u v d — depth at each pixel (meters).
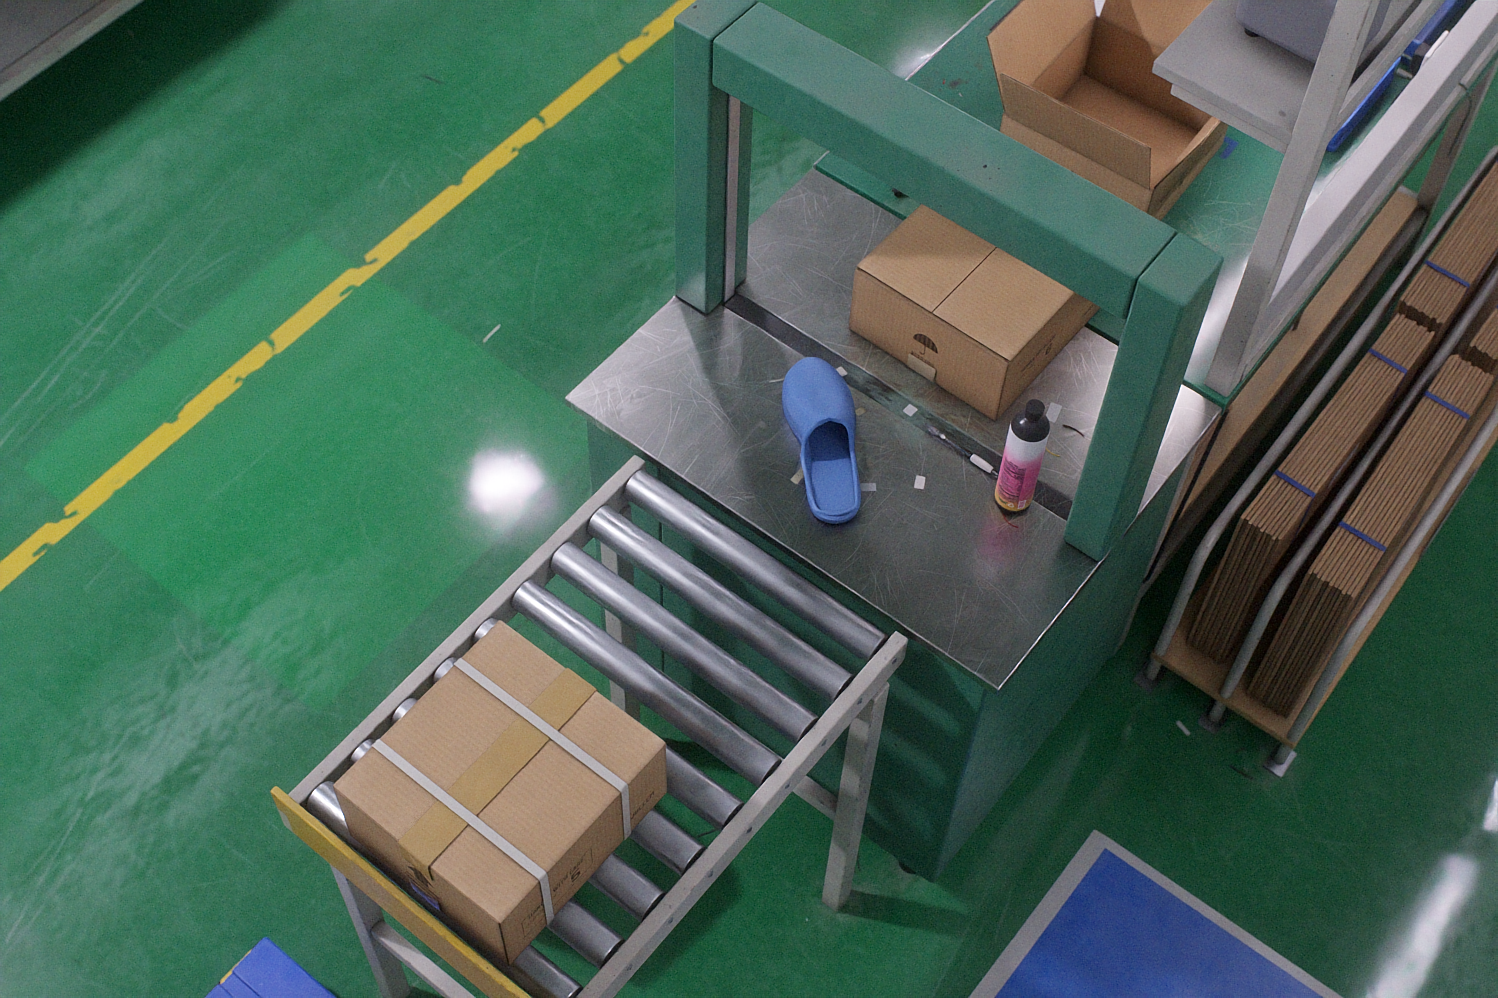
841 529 2.564
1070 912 3.085
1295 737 3.162
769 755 2.368
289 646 3.368
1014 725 2.803
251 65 4.249
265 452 3.616
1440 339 3.331
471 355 3.760
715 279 2.734
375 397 3.696
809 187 2.934
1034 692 2.789
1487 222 3.347
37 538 3.494
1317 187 2.954
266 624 3.393
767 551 2.614
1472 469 3.515
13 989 2.984
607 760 2.205
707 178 2.545
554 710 2.241
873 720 2.537
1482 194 3.388
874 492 2.600
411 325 3.803
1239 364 2.640
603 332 3.798
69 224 3.960
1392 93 3.087
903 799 2.856
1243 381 2.723
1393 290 3.321
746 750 2.369
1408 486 3.001
